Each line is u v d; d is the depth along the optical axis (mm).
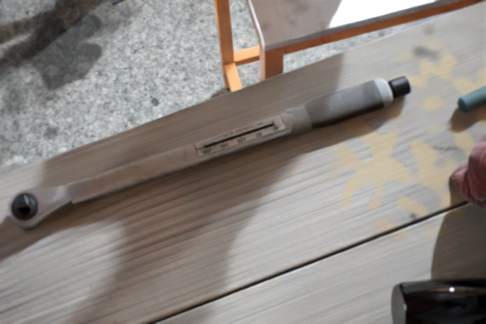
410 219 885
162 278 874
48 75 1979
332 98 919
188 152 903
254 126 911
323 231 885
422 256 869
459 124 923
